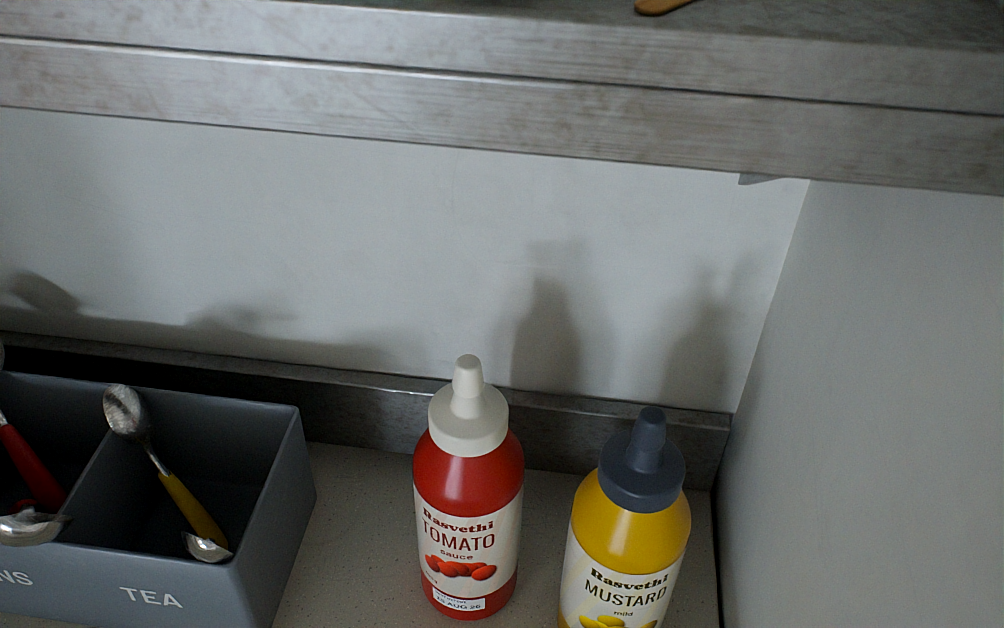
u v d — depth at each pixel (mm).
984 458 230
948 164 200
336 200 488
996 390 227
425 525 464
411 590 533
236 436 550
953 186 203
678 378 544
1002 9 246
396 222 493
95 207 519
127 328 589
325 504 580
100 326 592
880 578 292
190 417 543
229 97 216
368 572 542
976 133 193
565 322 526
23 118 481
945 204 271
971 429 238
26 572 474
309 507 564
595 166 448
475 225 486
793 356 432
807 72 190
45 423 571
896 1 240
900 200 309
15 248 553
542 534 565
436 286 522
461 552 462
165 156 485
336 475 599
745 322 505
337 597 528
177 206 509
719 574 556
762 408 486
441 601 506
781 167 206
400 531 565
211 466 577
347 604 525
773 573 427
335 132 218
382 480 596
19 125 485
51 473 591
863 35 186
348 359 578
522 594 532
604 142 209
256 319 565
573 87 200
